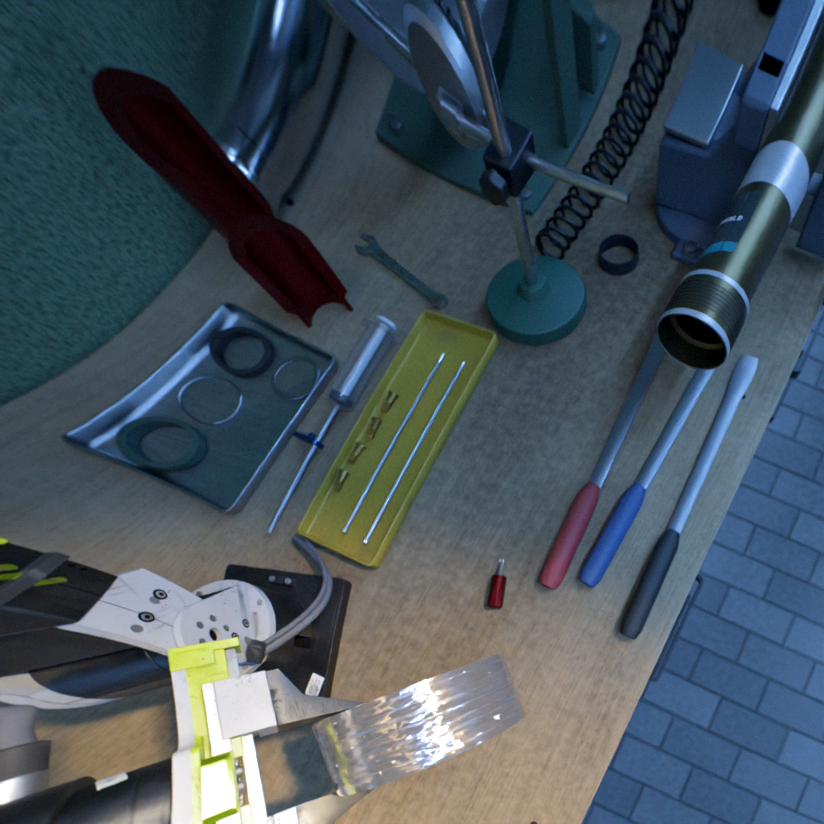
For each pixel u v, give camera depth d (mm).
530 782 490
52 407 564
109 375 574
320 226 621
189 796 274
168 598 362
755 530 1483
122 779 278
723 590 1447
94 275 571
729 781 1344
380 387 560
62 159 555
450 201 632
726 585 1452
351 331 592
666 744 1360
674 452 561
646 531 543
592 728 501
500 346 587
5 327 554
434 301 596
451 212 629
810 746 1361
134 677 358
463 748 298
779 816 1323
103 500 545
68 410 564
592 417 569
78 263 565
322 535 536
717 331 397
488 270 610
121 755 493
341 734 288
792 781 1342
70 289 566
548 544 539
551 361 583
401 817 481
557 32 565
